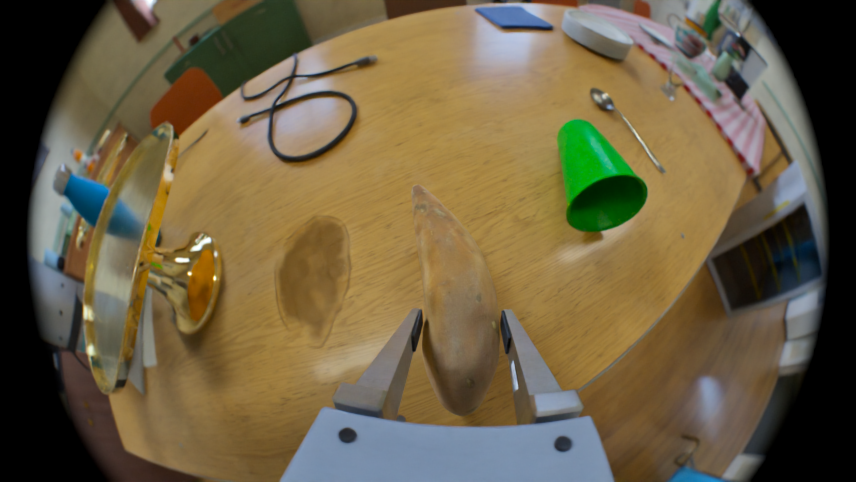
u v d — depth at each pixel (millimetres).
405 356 129
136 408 153
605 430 648
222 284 232
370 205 249
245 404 181
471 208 239
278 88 364
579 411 70
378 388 96
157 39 643
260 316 216
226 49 1026
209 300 212
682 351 695
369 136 284
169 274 178
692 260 194
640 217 221
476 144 267
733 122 291
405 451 60
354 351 200
